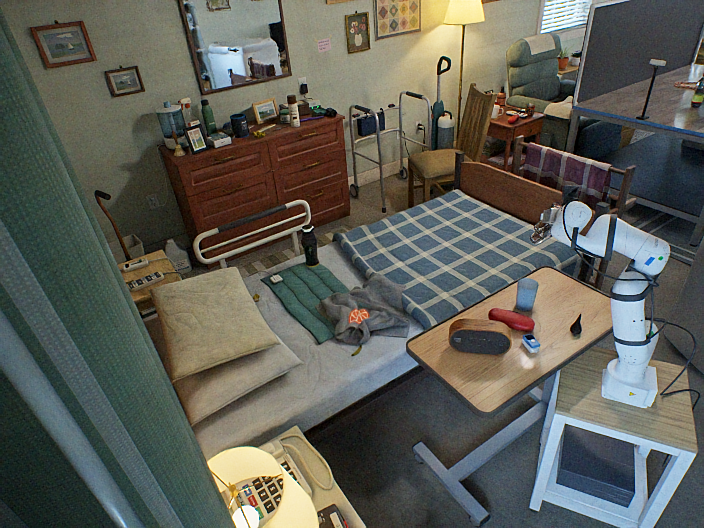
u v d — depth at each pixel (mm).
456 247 2372
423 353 1556
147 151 3268
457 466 1891
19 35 2621
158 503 202
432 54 4256
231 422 1596
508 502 1860
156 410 190
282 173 3412
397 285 2122
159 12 2942
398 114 4345
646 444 1394
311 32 3541
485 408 1354
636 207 3703
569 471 1686
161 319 1762
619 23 3418
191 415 1539
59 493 173
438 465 1901
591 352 1664
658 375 1556
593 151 4082
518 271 2145
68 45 2756
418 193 4226
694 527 1728
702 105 3306
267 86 3538
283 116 3419
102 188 3213
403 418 2230
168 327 1702
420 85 4337
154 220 3513
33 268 135
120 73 2965
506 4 4478
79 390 158
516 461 2001
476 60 4582
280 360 1697
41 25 2654
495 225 2522
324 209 3781
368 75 3983
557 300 1724
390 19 3849
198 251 2165
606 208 2158
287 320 2019
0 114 121
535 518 1800
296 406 1637
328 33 3619
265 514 1214
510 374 1452
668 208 3234
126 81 3003
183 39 3083
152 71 3066
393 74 4118
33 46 2675
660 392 1499
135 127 3158
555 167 2589
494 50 4656
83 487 176
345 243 2407
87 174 3123
